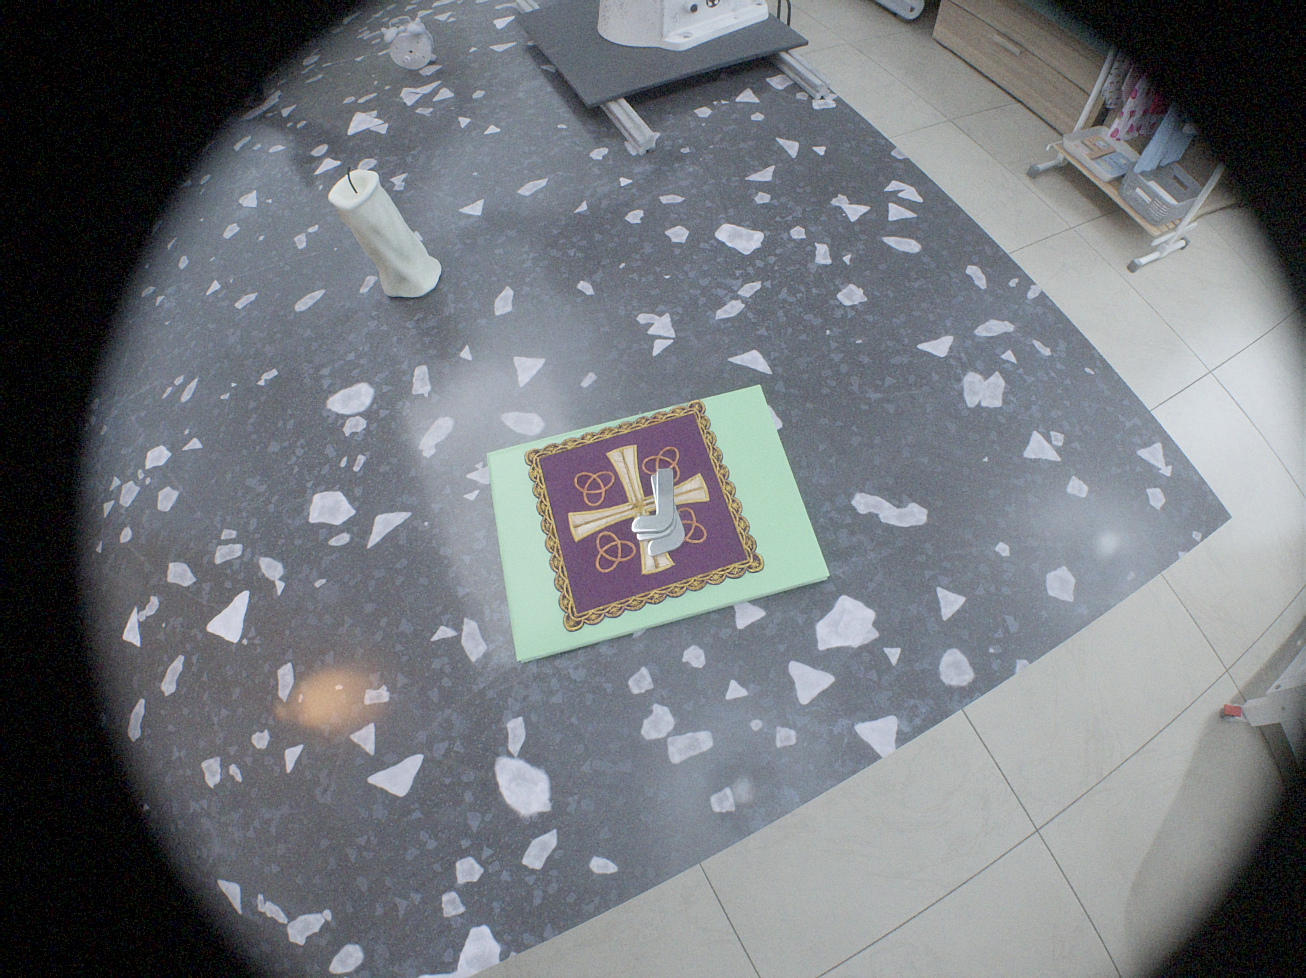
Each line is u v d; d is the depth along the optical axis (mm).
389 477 441
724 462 427
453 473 441
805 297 494
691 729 369
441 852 344
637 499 416
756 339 479
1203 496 418
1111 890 953
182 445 462
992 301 490
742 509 412
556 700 377
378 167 587
